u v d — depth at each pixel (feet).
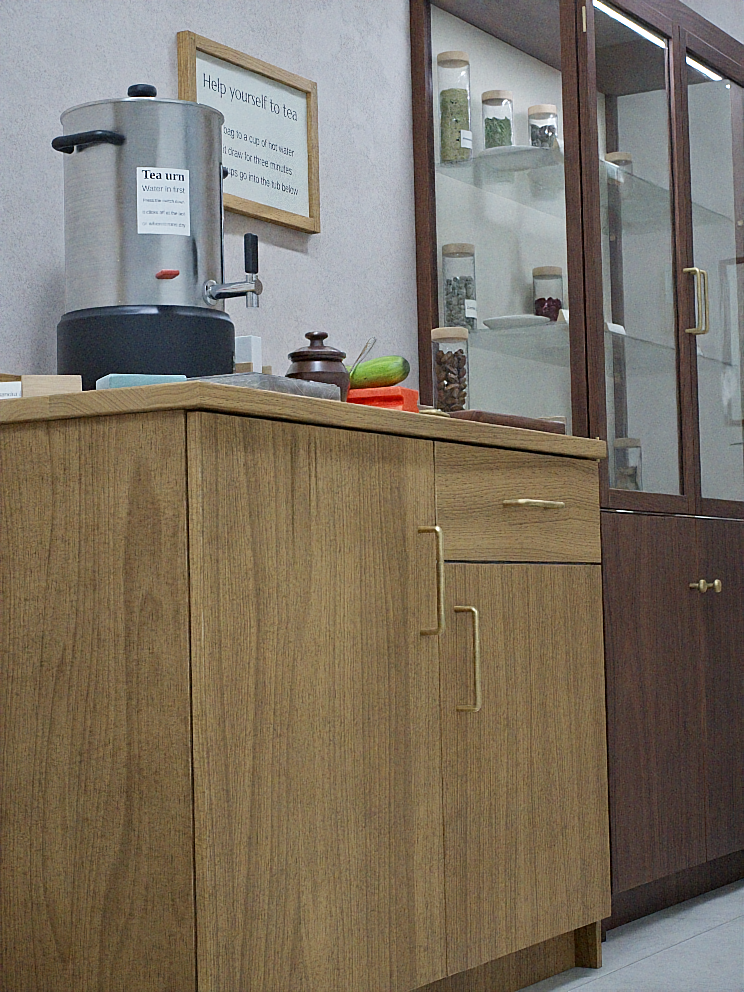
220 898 7.423
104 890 7.593
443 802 8.980
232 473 7.630
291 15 10.979
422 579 8.902
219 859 7.430
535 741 9.829
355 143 11.525
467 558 9.291
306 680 8.019
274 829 7.763
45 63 9.095
